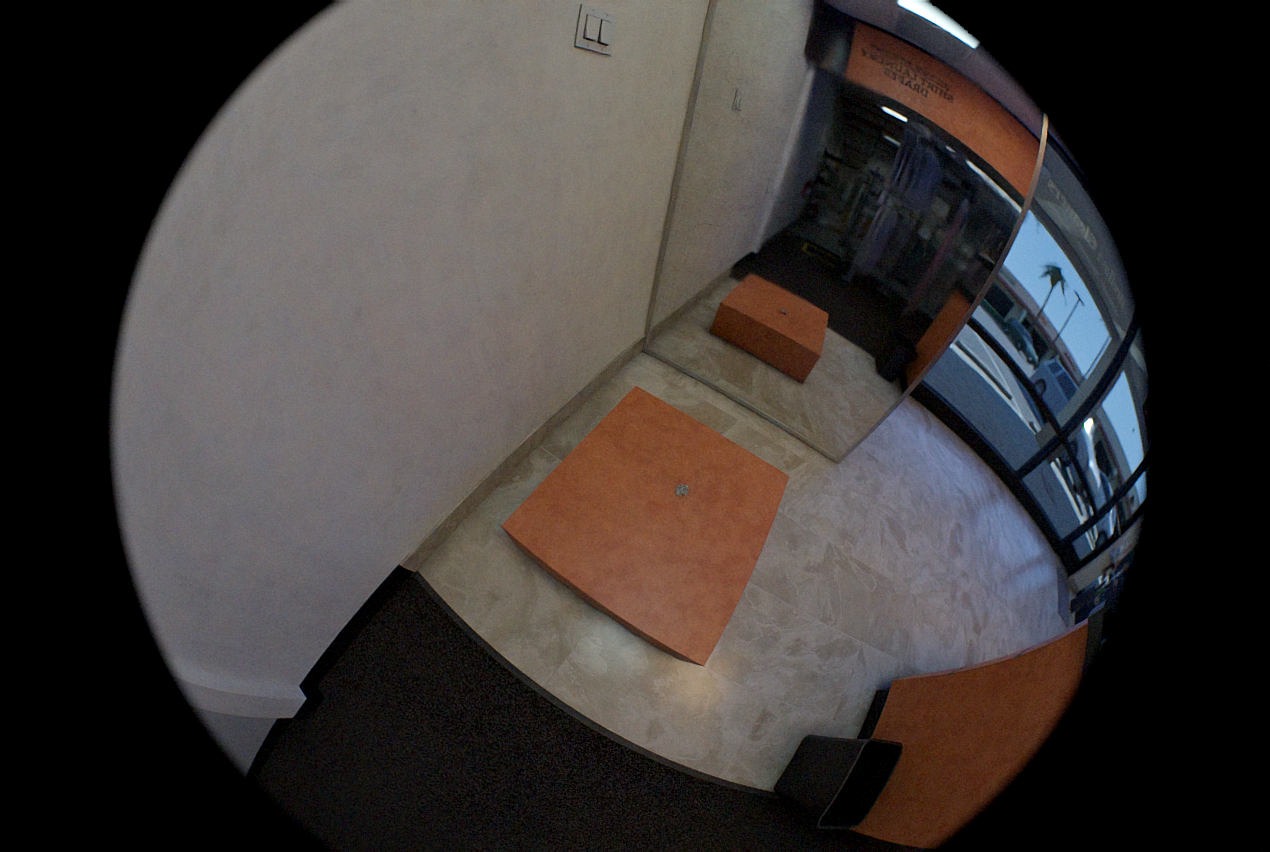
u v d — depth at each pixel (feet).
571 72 1.102
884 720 1.571
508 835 0.975
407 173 0.924
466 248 1.531
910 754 0.906
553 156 1.561
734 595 2.247
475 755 1.558
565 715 1.997
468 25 0.441
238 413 0.676
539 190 1.683
